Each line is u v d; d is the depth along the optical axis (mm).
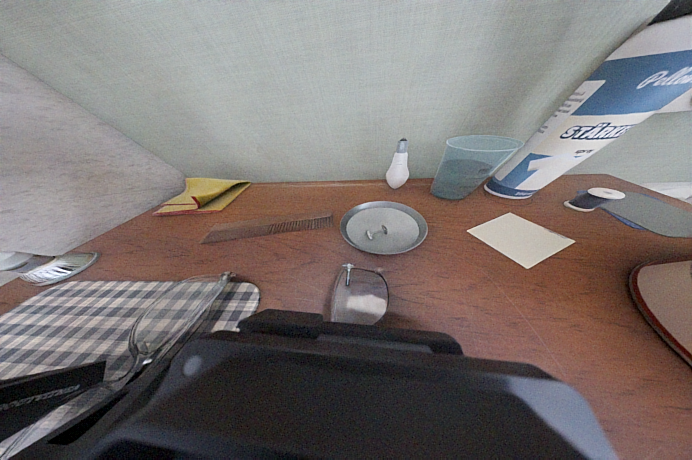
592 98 110
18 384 68
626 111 105
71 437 57
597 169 231
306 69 155
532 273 119
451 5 115
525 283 113
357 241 155
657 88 93
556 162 144
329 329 53
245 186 290
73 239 203
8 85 166
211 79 169
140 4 127
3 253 134
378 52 140
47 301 134
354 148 232
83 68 169
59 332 113
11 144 168
